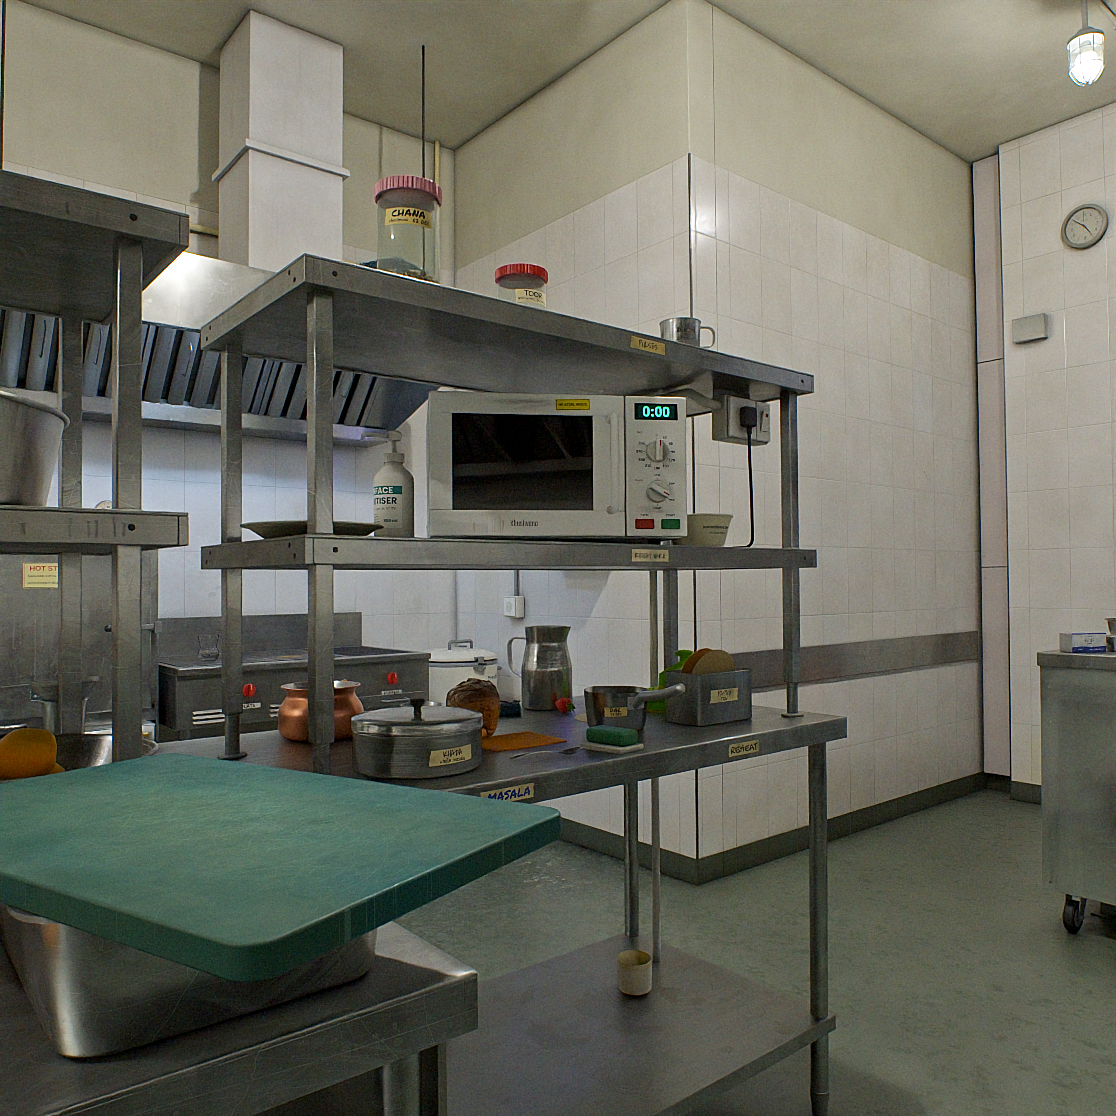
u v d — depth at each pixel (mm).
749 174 3627
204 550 1505
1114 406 4224
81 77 3551
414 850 572
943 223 4662
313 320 1228
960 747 4671
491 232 4417
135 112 3682
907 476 4373
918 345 4467
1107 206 4245
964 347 4781
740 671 1856
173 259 1101
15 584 2884
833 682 3937
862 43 3759
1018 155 4570
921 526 4451
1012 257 4596
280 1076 569
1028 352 4535
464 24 3615
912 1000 2407
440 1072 674
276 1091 567
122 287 1035
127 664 1032
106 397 3416
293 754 1527
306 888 501
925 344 4513
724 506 3486
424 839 597
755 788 3578
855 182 4130
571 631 3927
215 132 3894
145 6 3464
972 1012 2332
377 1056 613
